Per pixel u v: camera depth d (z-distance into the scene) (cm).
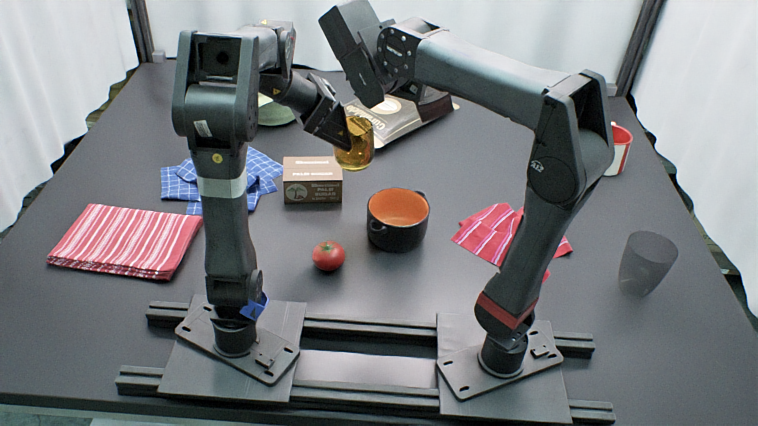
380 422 86.5
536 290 79.3
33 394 86.8
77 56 137.6
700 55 130.1
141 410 87.8
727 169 117.4
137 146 136.1
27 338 94.2
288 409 87.1
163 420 91.2
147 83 158.7
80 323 97.0
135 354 92.9
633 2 153.5
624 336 100.9
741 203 113.8
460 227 120.4
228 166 70.9
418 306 103.6
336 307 102.5
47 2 120.2
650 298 108.1
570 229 121.8
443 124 150.7
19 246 109.6
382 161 136.8
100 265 105.3
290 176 120.4
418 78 71.6
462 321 96.8
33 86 119.9
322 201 123.5
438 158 138.9
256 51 69.3
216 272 80.2
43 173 123.6
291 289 105.1
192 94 67.5
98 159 131.5
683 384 94.1
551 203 65.0
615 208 127.9
